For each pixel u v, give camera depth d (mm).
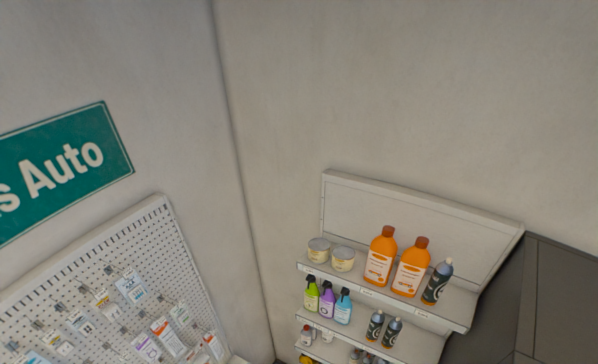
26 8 451
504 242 839
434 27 561
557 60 501
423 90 681
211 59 834
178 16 674
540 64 519
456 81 627
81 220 753
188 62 776
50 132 576
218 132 1026
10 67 466
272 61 798
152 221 918
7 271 636
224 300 1603
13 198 575
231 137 1094
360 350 1441
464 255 950
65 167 645
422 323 1317
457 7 515
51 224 685
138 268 956
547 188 701
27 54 476
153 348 1056
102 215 803
